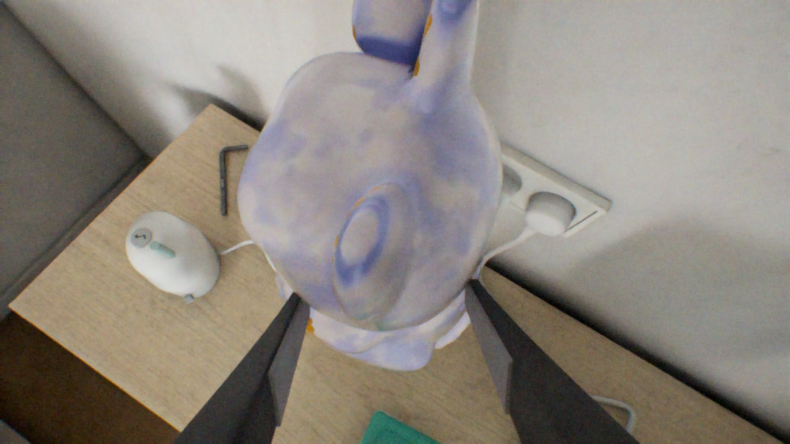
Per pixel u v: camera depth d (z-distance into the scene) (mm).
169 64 540
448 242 94
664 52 191
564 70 227
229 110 560
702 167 230
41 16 673
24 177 954
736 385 420
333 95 98
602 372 445
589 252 365
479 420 416
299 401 407
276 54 376
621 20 189
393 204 72
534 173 299
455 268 99
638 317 414
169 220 365
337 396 412
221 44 417
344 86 99
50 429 1014
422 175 91
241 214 99
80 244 446
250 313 435
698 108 204
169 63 537
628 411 423
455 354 438
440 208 92
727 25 169
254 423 79
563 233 344
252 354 97
